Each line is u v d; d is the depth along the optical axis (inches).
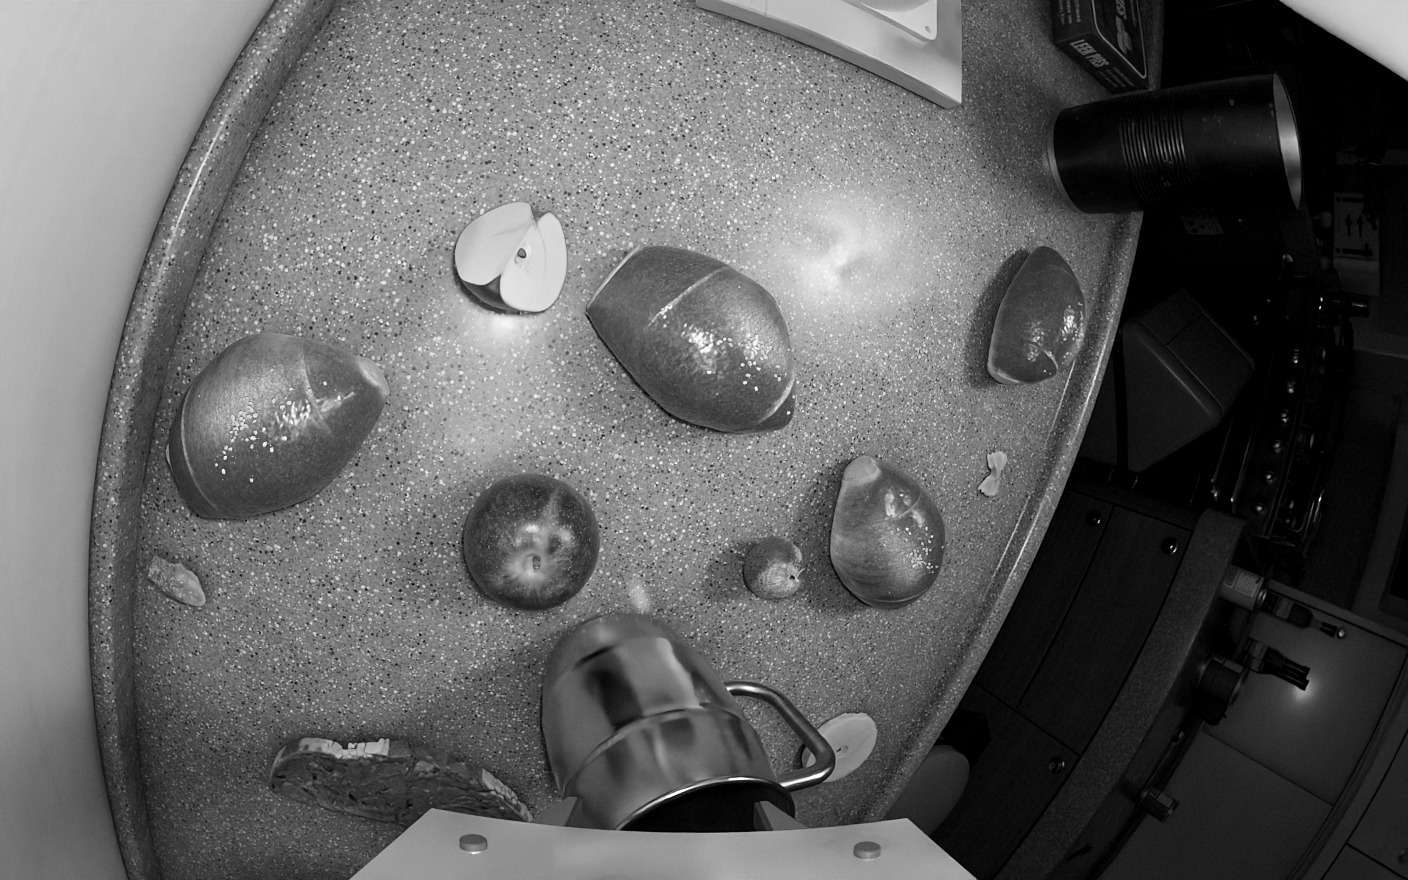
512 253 8.02
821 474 13.46
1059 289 12.96
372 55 7.68
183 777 8.73
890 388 13.70
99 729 6.68
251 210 7.58
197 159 5.99
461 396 9.98
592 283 10.43
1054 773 35.59
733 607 13.39
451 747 11.42
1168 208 12.33
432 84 8.30
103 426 6.23
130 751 7.57
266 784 9.70
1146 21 15.43
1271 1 27.64
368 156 8.23
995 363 14.28
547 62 8.98
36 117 2.49
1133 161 11.74
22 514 4.29
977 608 17.27
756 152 10.99
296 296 8.34
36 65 2.09
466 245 8.51
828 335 12.66
